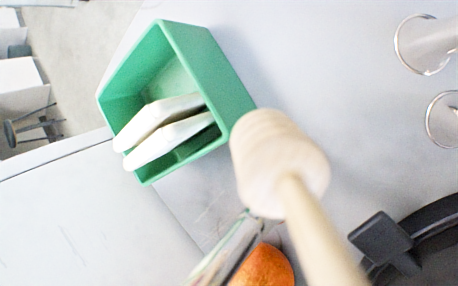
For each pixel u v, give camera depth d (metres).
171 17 0.165
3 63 1.836
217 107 0.116
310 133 0.142
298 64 0.133
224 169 0.185
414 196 0.117
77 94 1.932
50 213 0.165
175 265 0.218
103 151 0.235
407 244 0.091
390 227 0.094
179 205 0.226
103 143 0.240
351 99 0.123
